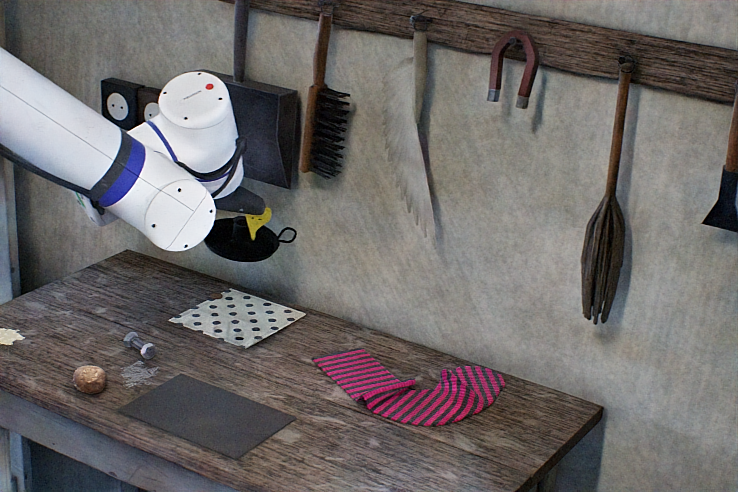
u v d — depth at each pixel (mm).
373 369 2101
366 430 1932
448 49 2026
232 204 2046
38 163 1637
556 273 2040
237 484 1812
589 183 1962
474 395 2016
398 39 2070
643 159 1903
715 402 1957
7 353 2101
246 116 2235
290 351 2153
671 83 1824
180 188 1711
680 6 1805
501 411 2003
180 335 2188
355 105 2153
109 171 1660
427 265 2170
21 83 1574
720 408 1955
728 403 1945
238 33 2155
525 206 2034
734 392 1935
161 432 1900
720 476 1989
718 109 1819
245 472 1813
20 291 2767
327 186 2235
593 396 2070
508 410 2007
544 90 1957
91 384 1980
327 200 2244
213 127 1847
